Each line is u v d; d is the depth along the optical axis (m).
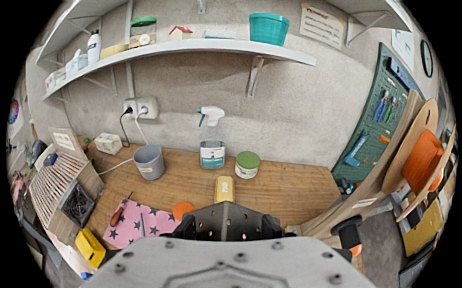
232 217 0.113
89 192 0.306
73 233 0.181
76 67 0.233
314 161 0.626
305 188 0.492
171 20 0.306
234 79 0.439
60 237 0.114
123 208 0.340
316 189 0.489
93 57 0.236
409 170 0.081
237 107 0.501
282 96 0.458
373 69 0.304
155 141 0.629
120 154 0.540
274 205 0.430
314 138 0.548
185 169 0.524
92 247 0.163
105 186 0.388
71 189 0.210
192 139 0.605
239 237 0.106
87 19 0.152
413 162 0.073
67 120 0.552
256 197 0.452
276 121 0.521
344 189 0.628
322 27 0.275
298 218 0.389
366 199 0.173
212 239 0.103
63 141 0.263
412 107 0.062
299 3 0.238
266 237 0.102
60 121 0.474
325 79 0.392
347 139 0.528
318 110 0.470
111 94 0.475
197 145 0.623
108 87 0.452
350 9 0.163
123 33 0.306
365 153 0.536
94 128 0.606
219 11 0.292
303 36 0.315
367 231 0.993
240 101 0.486
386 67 0.256
